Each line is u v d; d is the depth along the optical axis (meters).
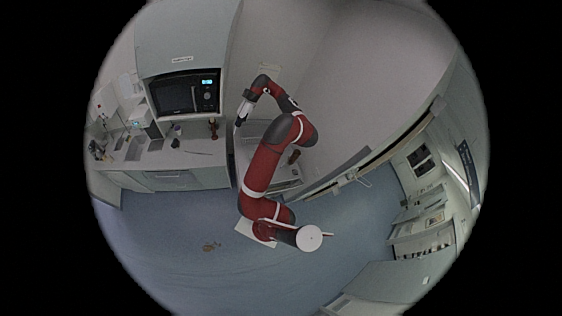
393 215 2.411
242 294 0.583
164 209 0.892
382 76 0.419
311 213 1.797
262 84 0.566
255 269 0.955
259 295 0.644
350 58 0.570
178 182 0.921
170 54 0.226
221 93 0.580
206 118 1.081
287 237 0.283
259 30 0.563
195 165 0.789
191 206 1.162
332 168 0.854
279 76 1.006
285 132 0.355
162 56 0.202
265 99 1.199
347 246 1.525
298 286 0.879
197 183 1.093
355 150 0.666
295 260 1.202
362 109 0.590
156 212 0.777
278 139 0.355
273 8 0.412
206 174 0.985
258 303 0.519
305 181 1.187
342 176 0.919
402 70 0.298
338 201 2.124
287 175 1.046
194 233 0.953
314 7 0.429
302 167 1.225
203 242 0.937
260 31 0.573
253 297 0.591
